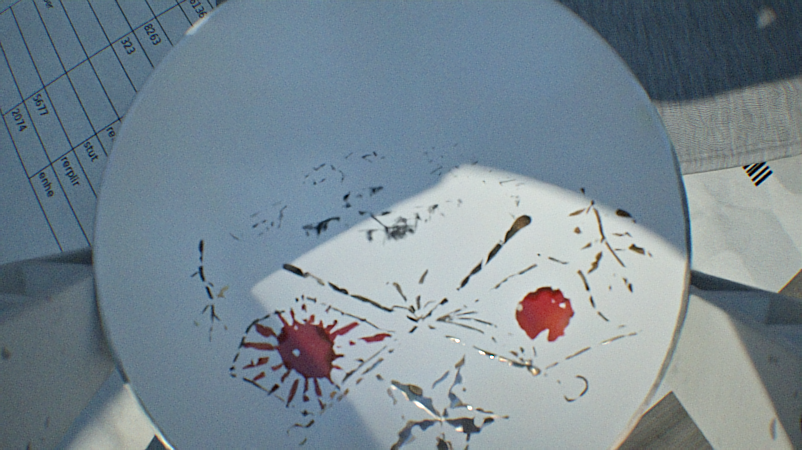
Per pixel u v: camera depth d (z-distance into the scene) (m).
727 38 0.195
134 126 0.074
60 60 0.191
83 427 0.163
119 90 0.189
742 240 0.185
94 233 0.072
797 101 0.186
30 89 0.188
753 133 0.187
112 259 0.073
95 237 0.072
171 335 0.077
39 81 0.189
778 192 0.190
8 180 0.180
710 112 0.189
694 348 0.074
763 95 0.189
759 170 0.192
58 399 0.062
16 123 0.185
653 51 0.193
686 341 0.076
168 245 0.080
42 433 0.058
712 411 0.068
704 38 0.195
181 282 0.080
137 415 0.165
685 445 0.169
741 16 0.196
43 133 0.185
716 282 0.084
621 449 0.169
